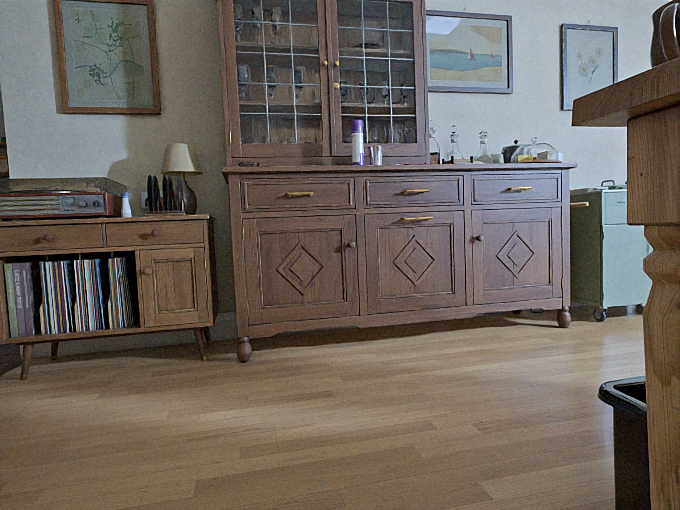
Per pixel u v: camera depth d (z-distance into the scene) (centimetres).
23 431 134.8
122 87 221.2
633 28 287.1
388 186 205.8
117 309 192.2
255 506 93.1
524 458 107.3
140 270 190.2
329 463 108.9
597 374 162.2
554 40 274.8
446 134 262.4
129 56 221.1
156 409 147.4
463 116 264.2
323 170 195.5
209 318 197.3
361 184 202.6
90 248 184.9
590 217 238.5
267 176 193.1
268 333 197.4
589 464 103.5
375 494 95.5
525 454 109.1
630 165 56.6
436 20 255.8
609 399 78.6
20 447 124.4
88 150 220.4
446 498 93.0
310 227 198.7
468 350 199.7
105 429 133.7
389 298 209.5
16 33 210.7
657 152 52.9
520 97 271.9
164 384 171.8
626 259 235.3
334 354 202.5
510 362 180.3
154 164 227.6
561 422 125.4
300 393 156.2
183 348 224.9
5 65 210.4
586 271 243.5
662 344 54.1
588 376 160.6
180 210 196.4
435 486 97.4
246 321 194.6
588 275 242.2
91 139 220.4
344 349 210.1
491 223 219.2
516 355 189.2
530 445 113.3
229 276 239.2
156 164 227.8
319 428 128.2
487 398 144.6
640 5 287.3
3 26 209.3
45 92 214.8
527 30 270.3
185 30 227.2
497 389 152.0
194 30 228.2
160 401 154.4
